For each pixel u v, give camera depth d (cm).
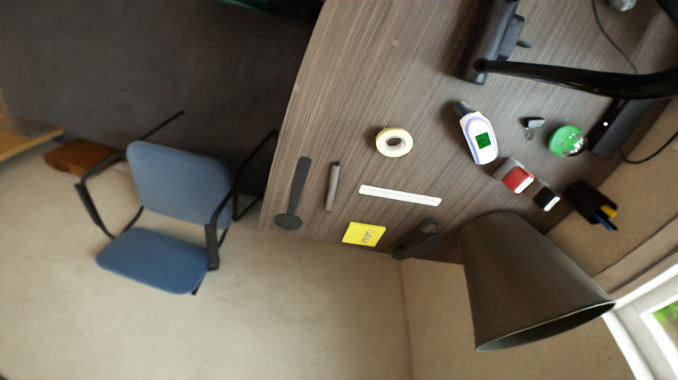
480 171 41.8
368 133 38.7
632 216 31.9
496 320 29.7
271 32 85.5
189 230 108.5
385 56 30.6
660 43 19.9
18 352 30.6
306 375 64.0
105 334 52.6
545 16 23.2
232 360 62.2
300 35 86.1
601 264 34.8
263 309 84.7
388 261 127.9
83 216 89.9
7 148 82.4
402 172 43.2
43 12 66.1
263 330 76.4
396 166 42.4
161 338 60.3
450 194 45.7
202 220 97.1
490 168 41.2
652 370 15.8
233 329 73.2
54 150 104.3
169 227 105.6
